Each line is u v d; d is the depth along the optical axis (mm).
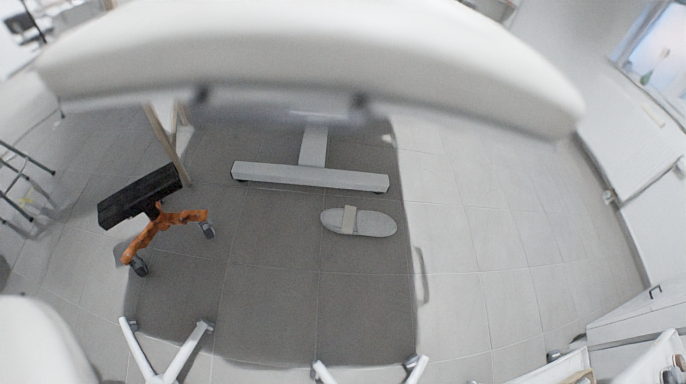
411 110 205
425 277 751
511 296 736
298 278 694
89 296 480
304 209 837
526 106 174
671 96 657
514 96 168
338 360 569
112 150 844
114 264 574
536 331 653
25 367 68
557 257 867
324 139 949
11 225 464
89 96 162
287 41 142
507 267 808
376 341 613
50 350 97
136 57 130
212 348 523
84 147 821
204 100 167
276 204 831
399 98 206
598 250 934
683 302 229
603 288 784
